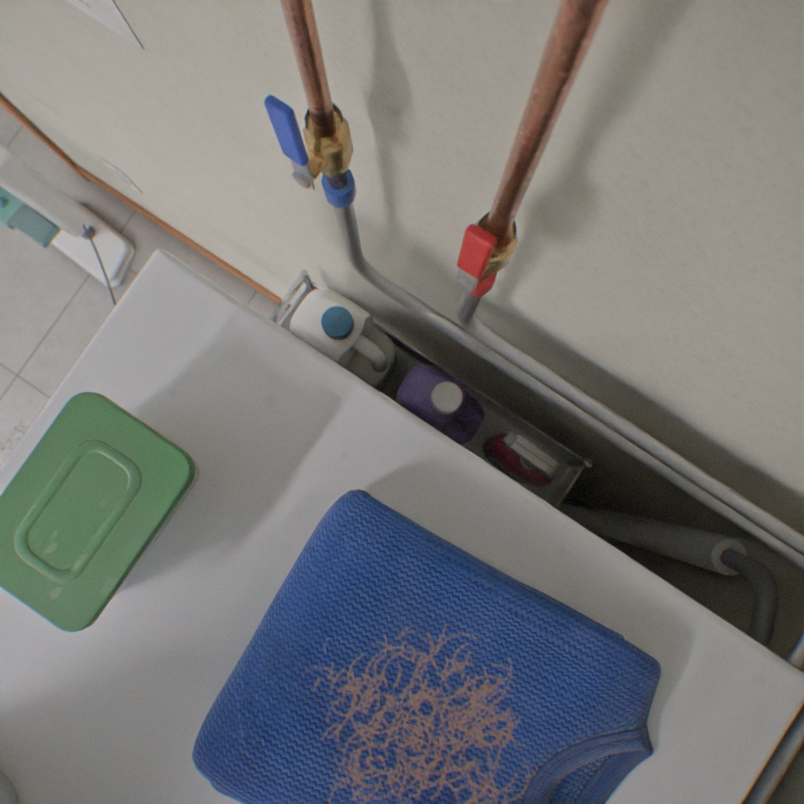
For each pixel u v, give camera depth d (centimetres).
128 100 91.7
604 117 34.8
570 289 58.1
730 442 68.9
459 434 113.0
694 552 99.2
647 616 59.2
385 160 57.1
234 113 69.8
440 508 60.4
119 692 59.6
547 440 119.9
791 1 23.3
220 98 68.2
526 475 108.7
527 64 34.7
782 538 67.8
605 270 50.7
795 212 32.6
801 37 24.2
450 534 60.2
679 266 43.7
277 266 143.2
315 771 53.3
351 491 57.1
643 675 56.3
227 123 74.3
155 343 62.1
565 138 38.5
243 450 61.2
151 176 136.6
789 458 62.9
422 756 54.6
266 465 61.0
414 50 39.7
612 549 60.0
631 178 38.2
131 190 175.5
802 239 34.1
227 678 59.5
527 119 29.4
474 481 60.5
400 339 119.5
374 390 61.7
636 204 40.2
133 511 53.4
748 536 103.5
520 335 79.9
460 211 57.2
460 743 55.2
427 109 45.0
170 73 70.6
